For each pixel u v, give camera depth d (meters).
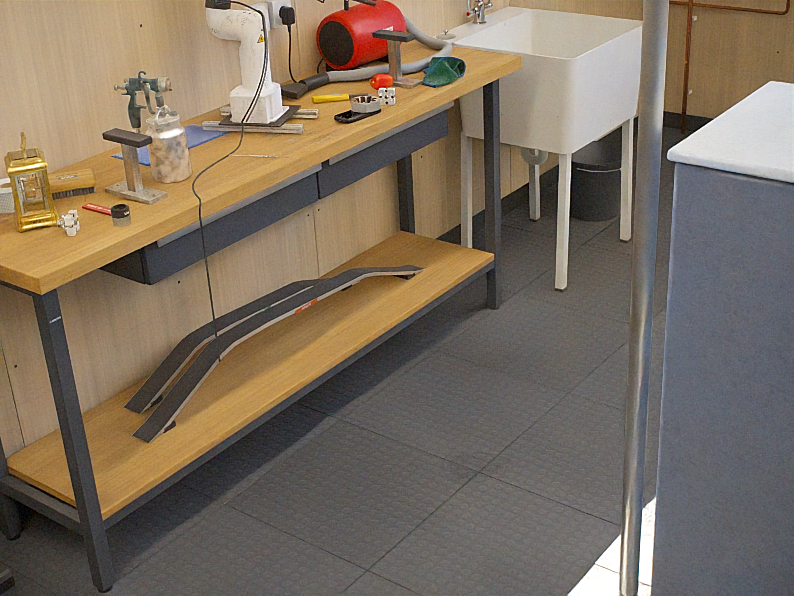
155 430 3.133
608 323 4.022
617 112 4.222
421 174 4.360
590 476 3.242
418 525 3.092
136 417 3.225
